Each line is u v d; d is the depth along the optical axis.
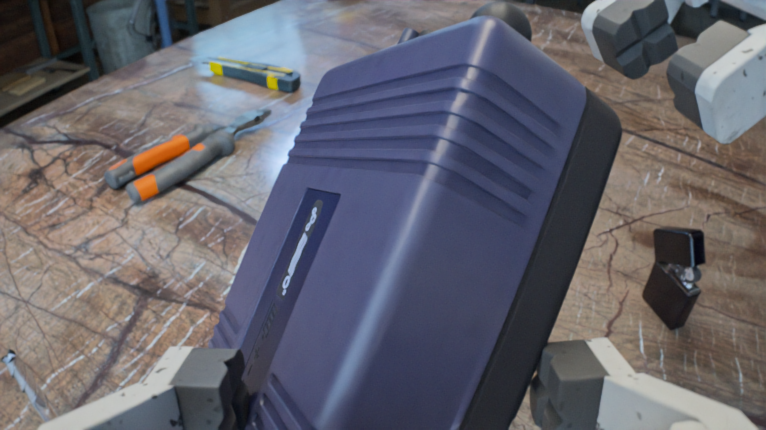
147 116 0.607
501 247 0.091
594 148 0.099
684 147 0.544
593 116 0.098
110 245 0.414
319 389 0.085
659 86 0.683
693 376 0.305
